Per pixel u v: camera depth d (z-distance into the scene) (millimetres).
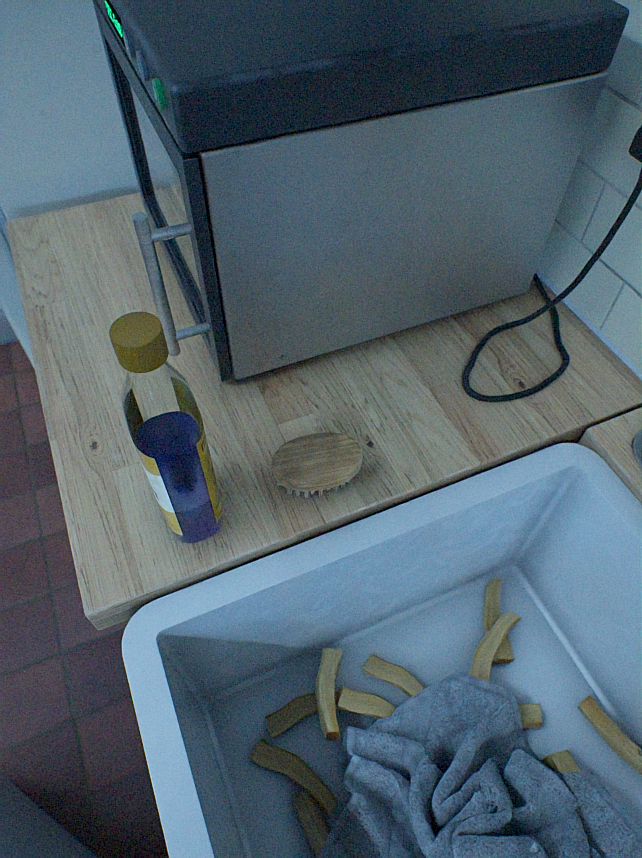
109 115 811
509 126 526
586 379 660
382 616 722
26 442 1708
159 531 540
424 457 593
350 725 665
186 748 452
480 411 630
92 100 789
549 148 565
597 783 596
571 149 577
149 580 512
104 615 505
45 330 691
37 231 805
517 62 482
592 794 591
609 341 690
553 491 640
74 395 634
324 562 535
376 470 583
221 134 428
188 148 426
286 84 420
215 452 593
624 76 568
